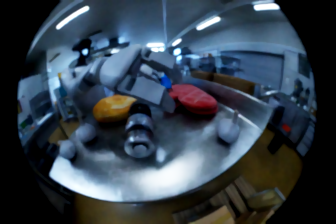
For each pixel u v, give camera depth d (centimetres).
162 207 42.2
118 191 7.0
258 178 36.9
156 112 28.4
